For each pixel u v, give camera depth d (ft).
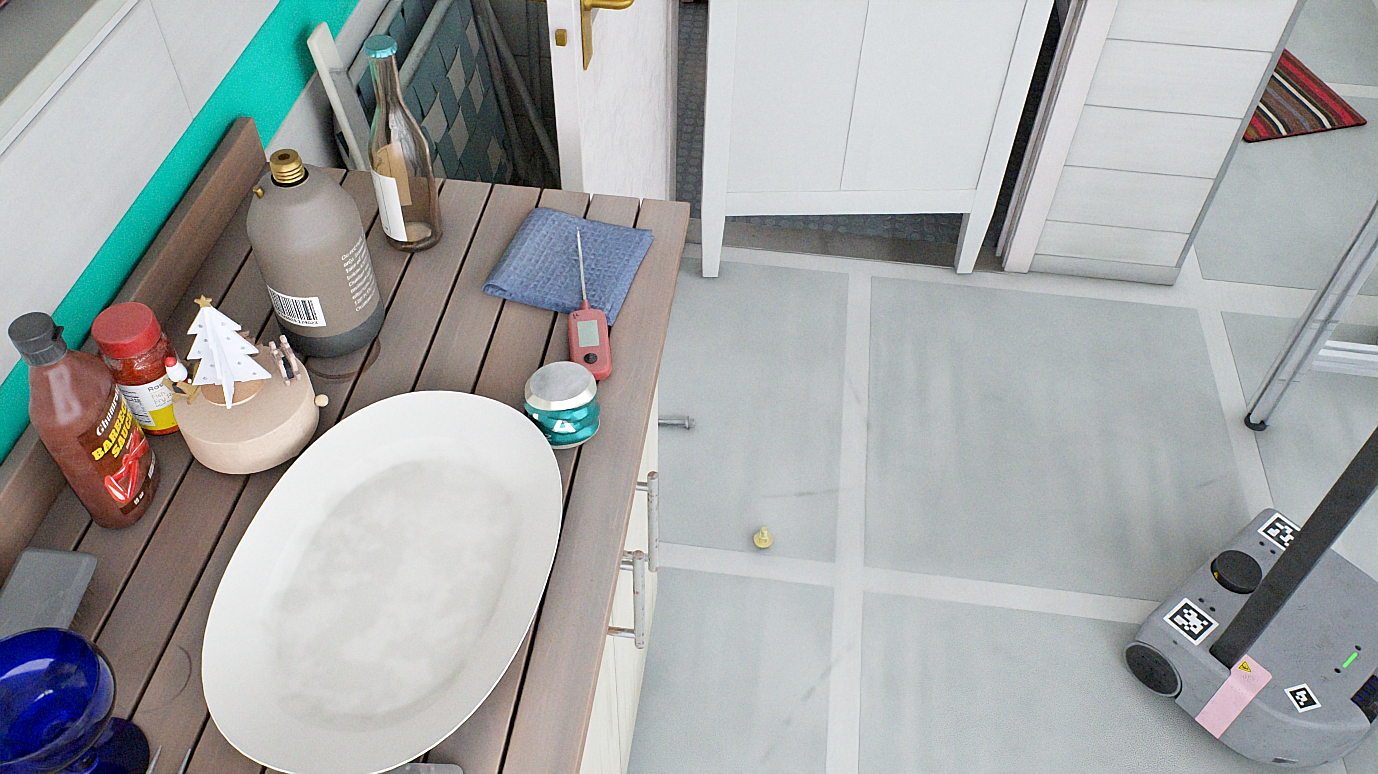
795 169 7.351
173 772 2.631
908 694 5.919
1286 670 5.467
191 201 3.722
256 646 2.805
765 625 6.179
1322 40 10.359
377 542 3.051
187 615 2.909
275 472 3.223
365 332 3.517
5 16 2.258
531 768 2.652
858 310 7.865
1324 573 5.845
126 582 2.988
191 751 2.677
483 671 2.739
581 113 4.615
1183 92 6.967
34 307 3.081
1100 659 6.075
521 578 2.933
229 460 3.136
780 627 6.173
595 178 5.083
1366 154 9.188
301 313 3.369
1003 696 5.920
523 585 2.910
